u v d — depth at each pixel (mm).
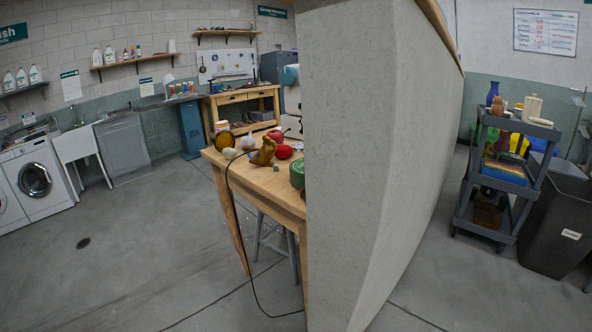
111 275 932
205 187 2062
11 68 1063
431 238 1131
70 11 1396
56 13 1273
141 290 877
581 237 391
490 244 924
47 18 1210
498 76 1920
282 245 1275
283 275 1048
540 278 558
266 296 919
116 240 1250
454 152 2420
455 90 805
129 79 2330
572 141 1158
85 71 1833
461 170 1919
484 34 1852
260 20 3522
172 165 2712
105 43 1911
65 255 990
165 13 2354
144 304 796
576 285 397
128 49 2177
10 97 1141
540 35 1234
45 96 1505
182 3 2465
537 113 636
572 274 457
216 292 935
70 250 1051
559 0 857
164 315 759
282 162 608
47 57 1386
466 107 2473
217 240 1332
